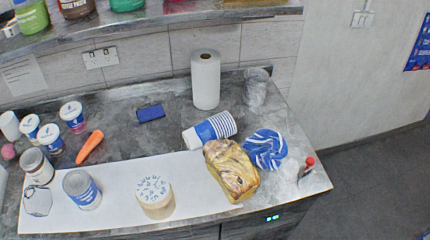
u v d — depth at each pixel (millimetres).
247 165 772
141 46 1042
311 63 1304
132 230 762
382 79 1530
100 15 682
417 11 1153
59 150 935
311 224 1639
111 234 748
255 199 839
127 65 1091
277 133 962
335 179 1876
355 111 1713
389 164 1936
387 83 1574
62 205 805
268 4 708
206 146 829
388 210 1644
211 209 817
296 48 1216
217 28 1060
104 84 1130
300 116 1602
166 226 776
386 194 1742
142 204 723
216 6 690
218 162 782
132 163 937
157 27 998
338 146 1986
